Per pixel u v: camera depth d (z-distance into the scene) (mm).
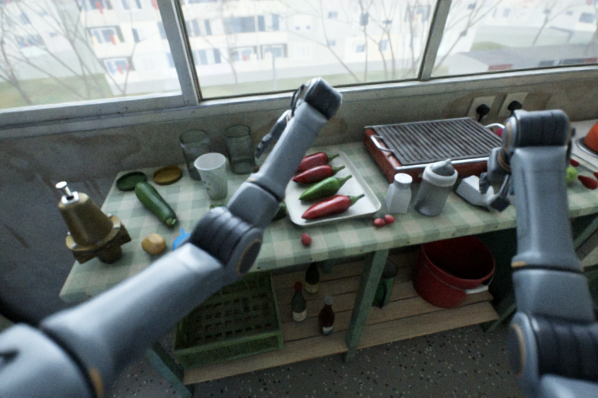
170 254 351
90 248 546
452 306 1235
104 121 813
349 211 722
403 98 926
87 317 248
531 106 1039
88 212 532
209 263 359
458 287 1116
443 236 677
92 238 551
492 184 791
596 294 1082
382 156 802
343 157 899
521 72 995
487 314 1224
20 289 1186
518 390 1141
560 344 293
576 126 1049
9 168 844
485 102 981
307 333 1191
